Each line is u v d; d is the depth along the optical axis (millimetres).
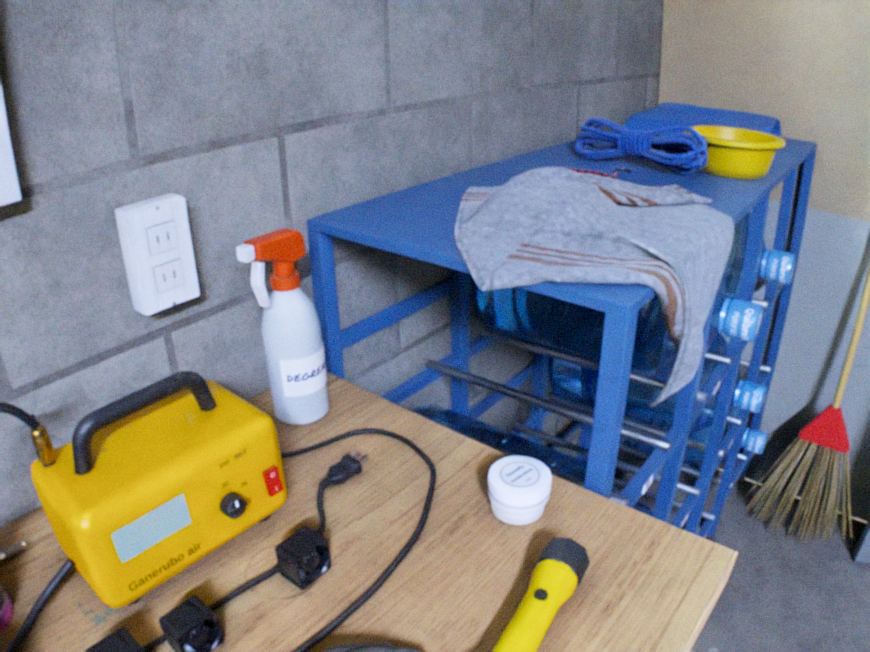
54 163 574
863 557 1504
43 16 521
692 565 563
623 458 2056
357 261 955
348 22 818
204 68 677
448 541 611
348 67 841
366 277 979
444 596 547
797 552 1602
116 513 480
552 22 1202
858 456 1641
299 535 565
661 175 1072
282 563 552
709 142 1056
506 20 1085
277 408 794
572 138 1376
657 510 1016
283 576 563
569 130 1357
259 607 532
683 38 1609
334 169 873
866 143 1388
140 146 644
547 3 1172
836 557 1562
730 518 1758
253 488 595
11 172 516
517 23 1113
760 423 1829
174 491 521
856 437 1631
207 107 695
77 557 493
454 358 1188
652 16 1569
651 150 1078
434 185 1007
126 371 698
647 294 618
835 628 1345
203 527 556
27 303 586
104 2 564
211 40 673
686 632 492
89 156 602
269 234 715
